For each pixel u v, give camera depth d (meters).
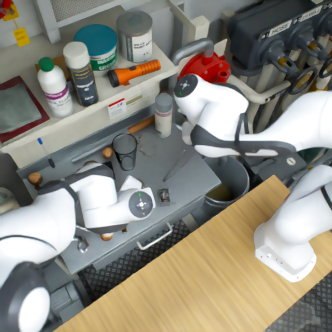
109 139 1.364
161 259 1.204
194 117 0.908
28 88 1.066
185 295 1.148
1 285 0.511
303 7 1.430
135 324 1.102
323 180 0.932
